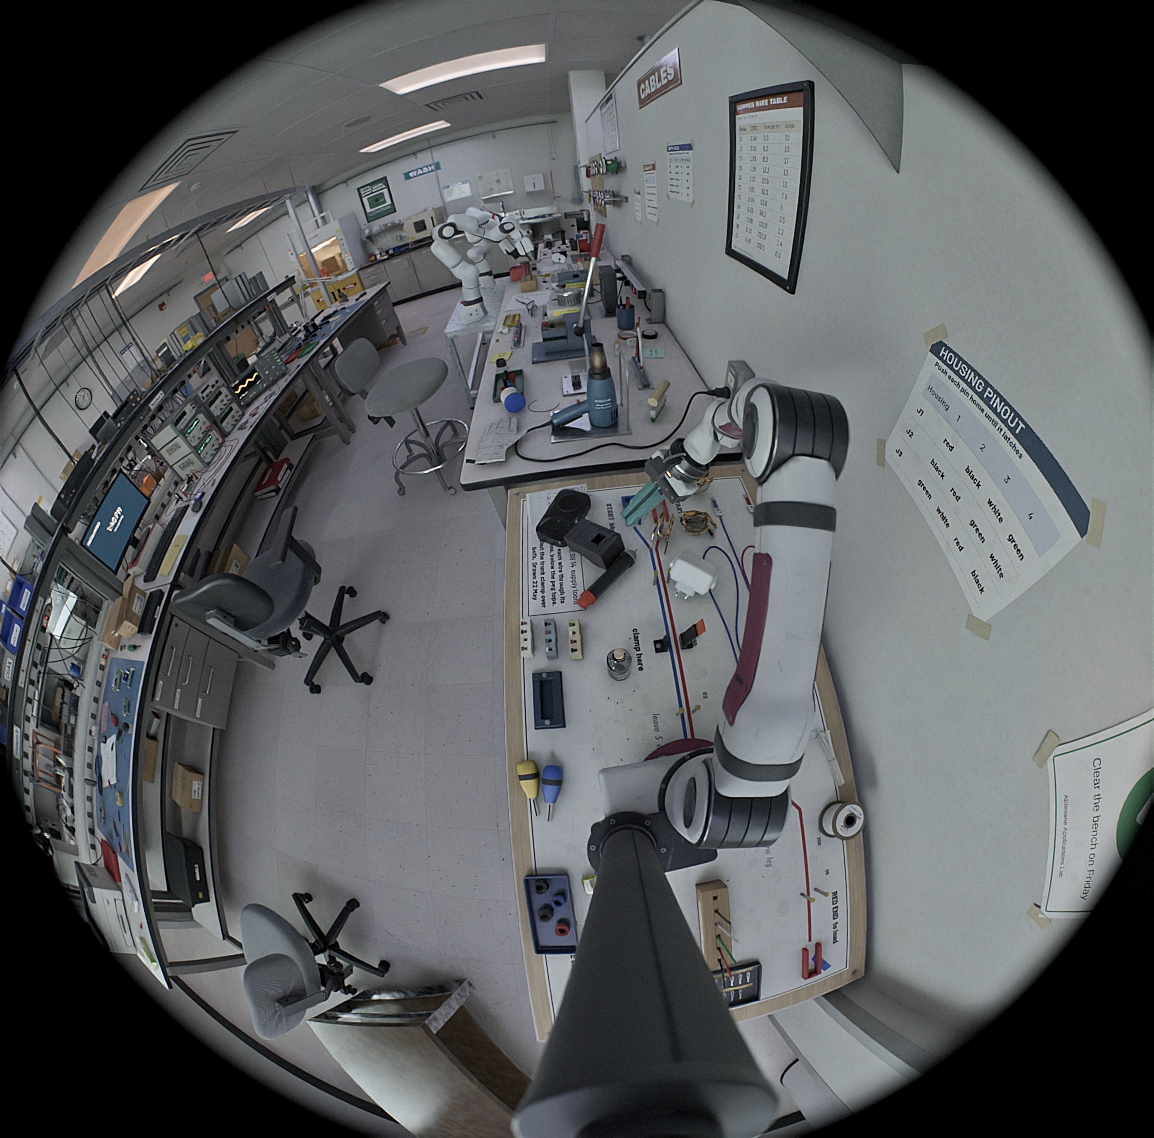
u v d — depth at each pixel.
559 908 0.412
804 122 0.203
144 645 0.772
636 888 0.142
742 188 0.476
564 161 3.283
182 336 2.693
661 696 0.602
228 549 1.602
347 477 2.296
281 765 1.290
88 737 0.484
